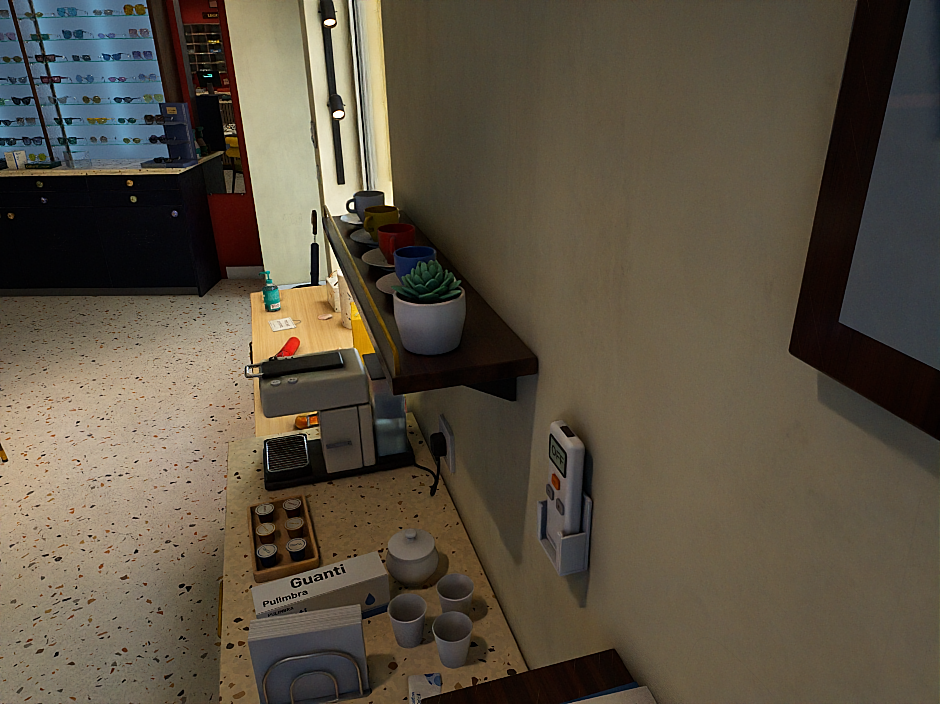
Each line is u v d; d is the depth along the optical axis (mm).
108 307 4878
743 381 438
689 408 503
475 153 916
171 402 3594
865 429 349
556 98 649
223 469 3030
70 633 2212
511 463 951
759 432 430
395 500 1369
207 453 3148
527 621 981
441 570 1189
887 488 341
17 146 4801
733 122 414
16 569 2484
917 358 289
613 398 620
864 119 299
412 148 1286
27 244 4897
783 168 379
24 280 5014
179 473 3009
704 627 524
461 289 804
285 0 4231
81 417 3470
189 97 4837
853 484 362
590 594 737
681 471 525
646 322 545
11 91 4823
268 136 4513
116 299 5023
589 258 628
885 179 292
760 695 467
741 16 395
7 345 4307
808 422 388
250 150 4517
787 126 372
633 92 517
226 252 5308
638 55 504
